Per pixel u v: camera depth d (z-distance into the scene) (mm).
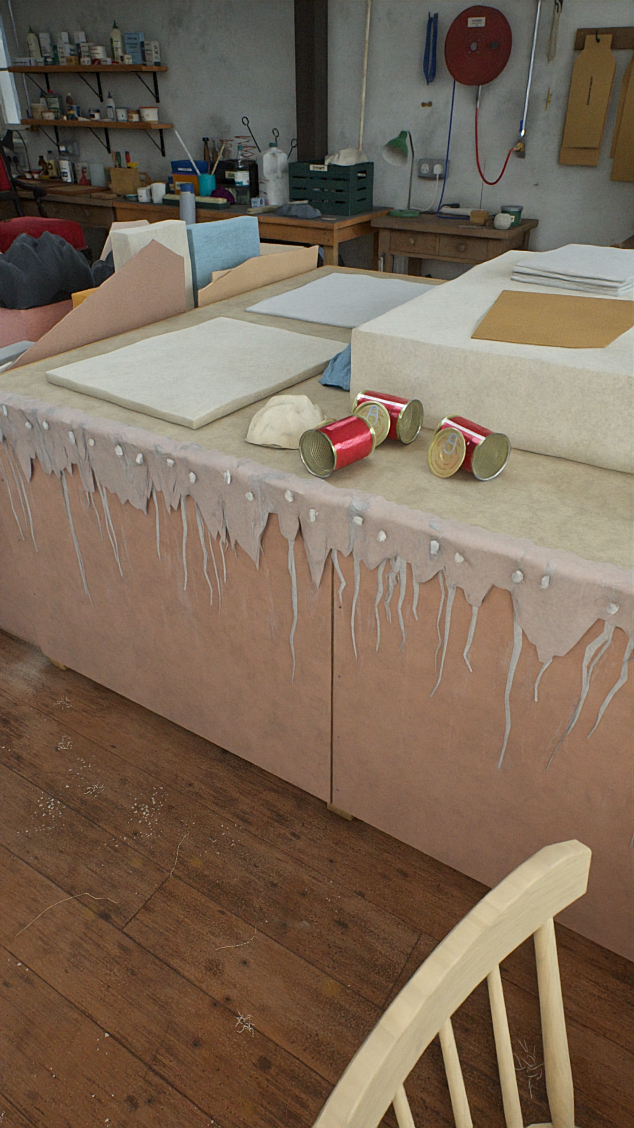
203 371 1723
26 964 1451
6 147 5398
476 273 1914
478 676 1278
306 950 1474
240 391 1611
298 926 1516
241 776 1846
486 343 1394
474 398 1409
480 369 1375
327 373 1690
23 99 5501
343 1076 545
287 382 1696
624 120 3504
